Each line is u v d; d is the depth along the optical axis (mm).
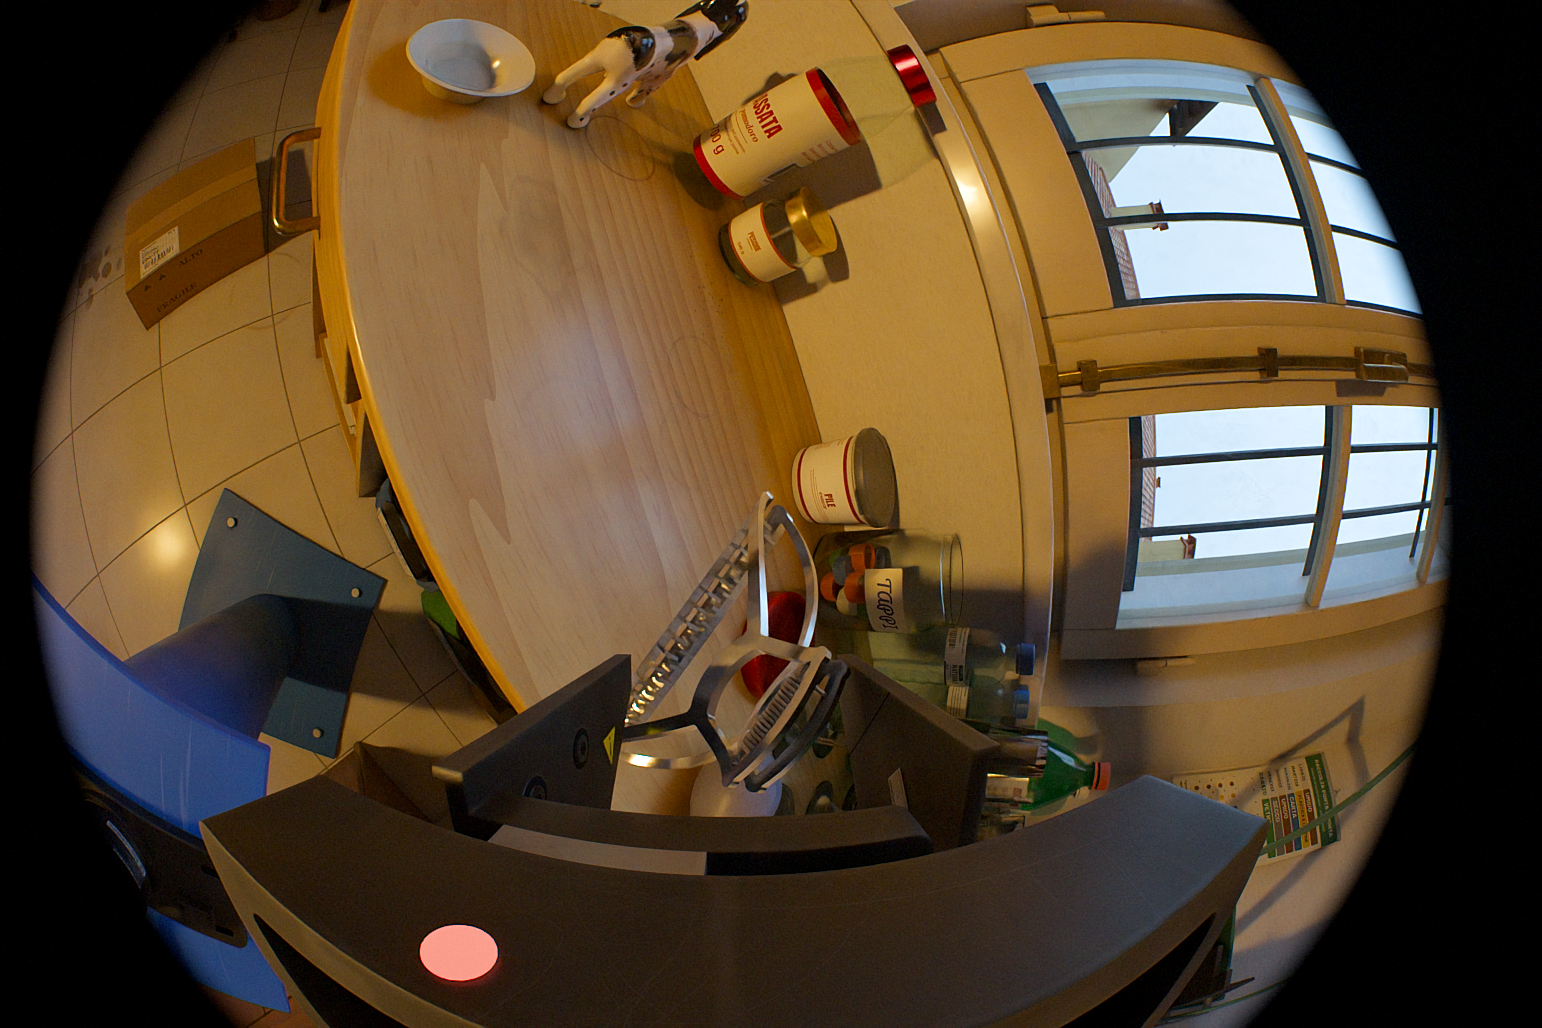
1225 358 184
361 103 77
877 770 74
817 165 302
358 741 553
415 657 700
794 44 234
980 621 422
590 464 213
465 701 777
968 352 318
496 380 170
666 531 254
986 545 384
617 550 224
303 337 493
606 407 222
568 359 202
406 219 122
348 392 191
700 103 303
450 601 160
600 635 211
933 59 235
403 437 135
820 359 400
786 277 377
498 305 168
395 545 537
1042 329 337
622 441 231
